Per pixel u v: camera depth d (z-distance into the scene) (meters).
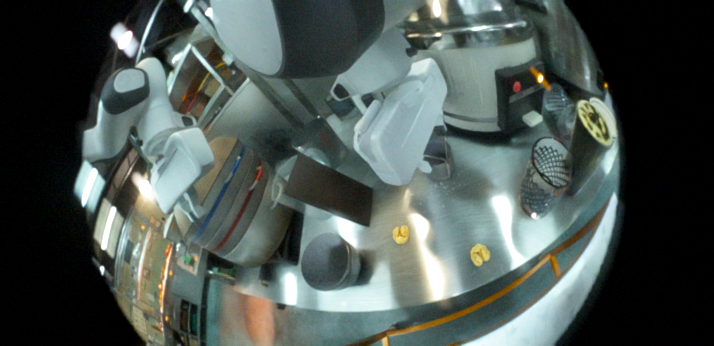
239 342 0.948
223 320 1.254
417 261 0.247
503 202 0.212
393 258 0.272
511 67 0.151
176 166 0.162
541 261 0.335
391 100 0.220
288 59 0.055
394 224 0.313
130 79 0.060
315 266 0.264
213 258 0.749
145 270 1.576
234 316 1.242
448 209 0.270
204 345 0.965
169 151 0.150
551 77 0.188
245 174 0.507
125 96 0.058
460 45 0.174
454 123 0.319
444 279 0.203
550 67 0.172
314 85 0.668
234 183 0.459
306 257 0.285
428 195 0.309
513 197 0.203
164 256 2.557
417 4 0.070
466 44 0.166
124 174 1.818
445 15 0.162
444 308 0.636
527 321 0.081
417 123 0.204
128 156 1.792
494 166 0.255
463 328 0.489
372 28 0.054
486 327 0.409
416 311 0.708
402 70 0.155
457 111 0.283
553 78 0.182
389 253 0.282
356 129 0.174
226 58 0.588
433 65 0.216
